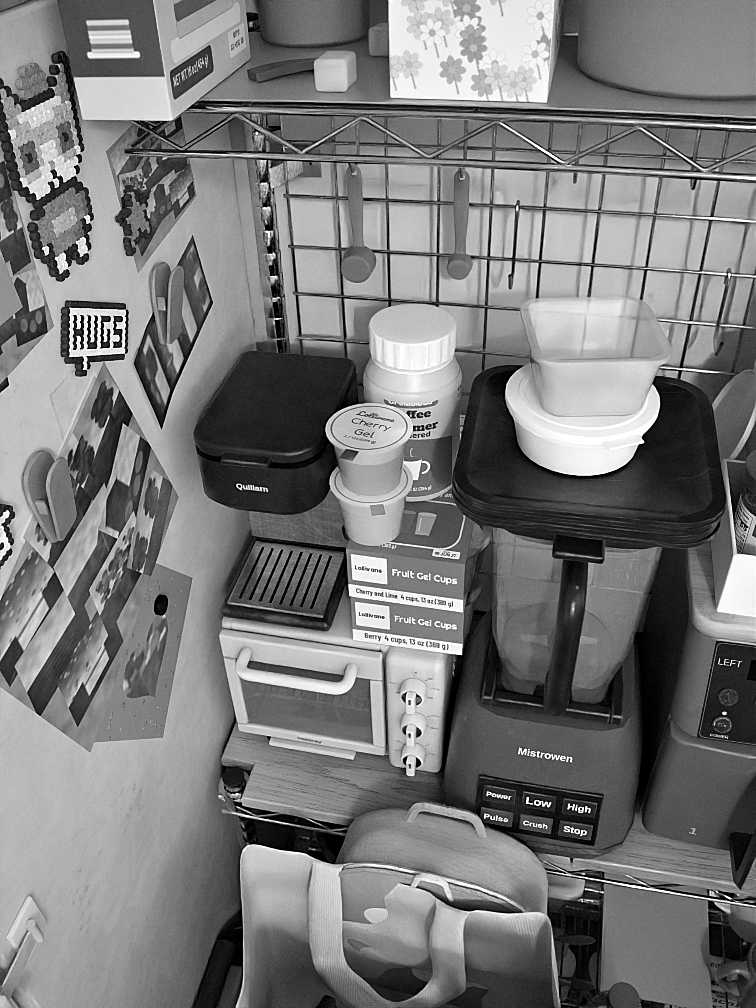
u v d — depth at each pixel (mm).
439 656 879
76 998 763
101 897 793
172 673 902
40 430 618
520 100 574
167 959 974
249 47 691
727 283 857
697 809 858
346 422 777
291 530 968
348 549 821
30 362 597
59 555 660
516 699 859
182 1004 1039
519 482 699
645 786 918
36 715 654
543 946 847
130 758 825
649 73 570
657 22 549
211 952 1128
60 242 604
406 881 855
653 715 925
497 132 882
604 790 865
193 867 1028
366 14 727
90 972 786
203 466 798
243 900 866
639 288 951
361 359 1086
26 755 645
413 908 869
